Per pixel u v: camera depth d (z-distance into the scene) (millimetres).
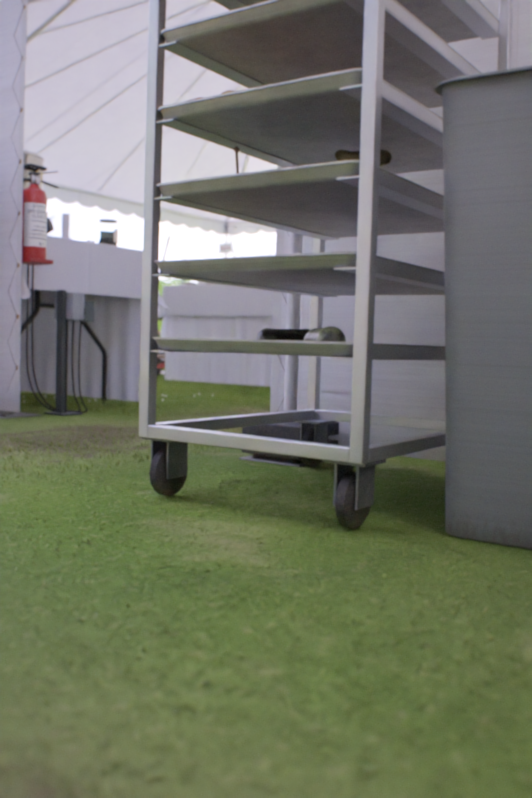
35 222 3110
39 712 666
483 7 1698
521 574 1133
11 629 856
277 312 2385
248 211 1691
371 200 1285
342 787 566
